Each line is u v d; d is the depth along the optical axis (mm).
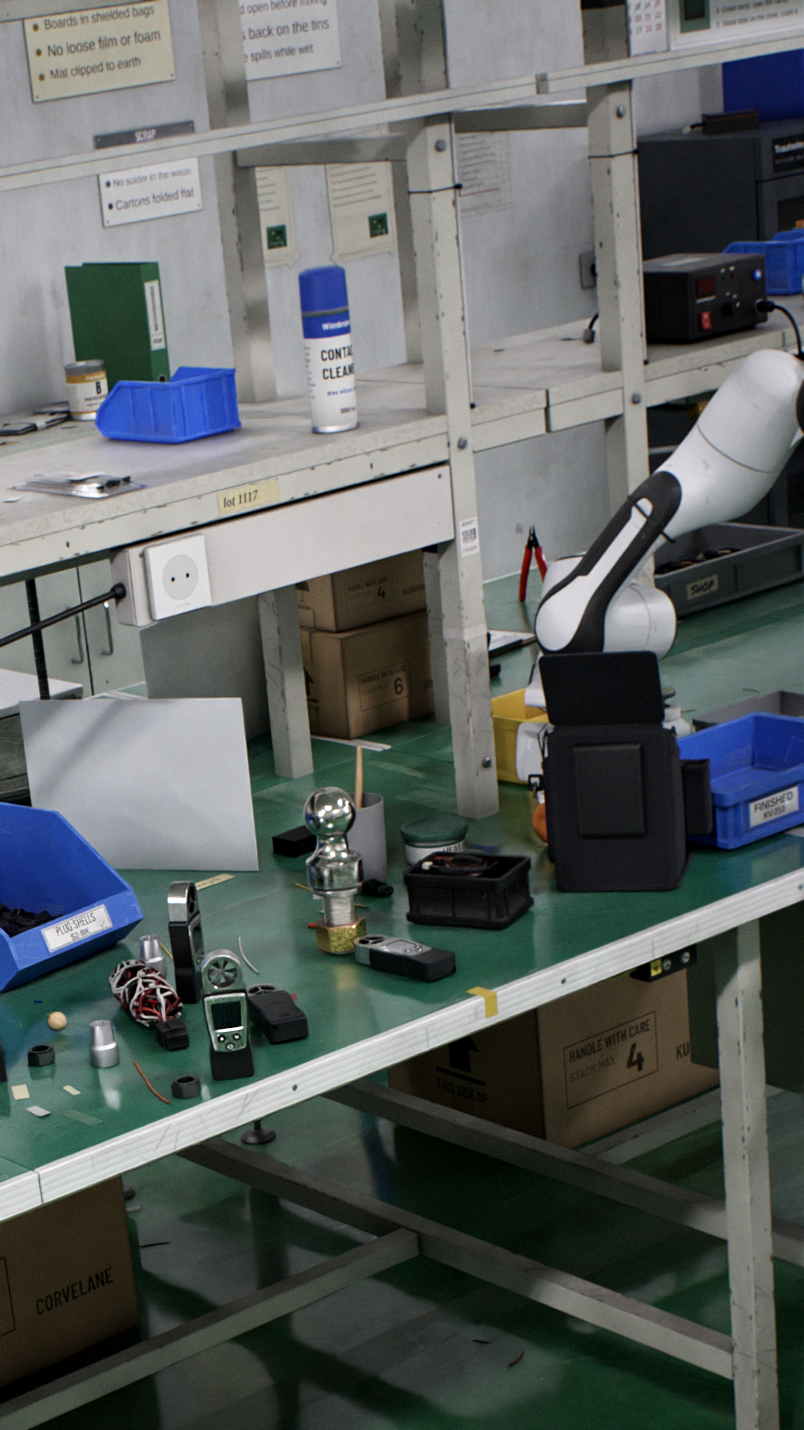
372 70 7207
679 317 3753
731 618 4491
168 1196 4676
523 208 7595
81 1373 3751
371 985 3126
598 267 3606
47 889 3436
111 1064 2993
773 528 4717
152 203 6910
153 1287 4361
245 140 3186
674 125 7841
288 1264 4376
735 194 7362
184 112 6911
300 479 3369
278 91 7056
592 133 3547
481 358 3888
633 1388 3874
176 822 3591
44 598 6434
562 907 3290
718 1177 4474
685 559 4709
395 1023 3008
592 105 3533
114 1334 4217
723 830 3403
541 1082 4569
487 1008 3052
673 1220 4035
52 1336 4145
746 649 4300
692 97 7857
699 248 7513
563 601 3313
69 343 6868
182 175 6942
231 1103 2874
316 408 3454
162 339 6581
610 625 3312
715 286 3749
